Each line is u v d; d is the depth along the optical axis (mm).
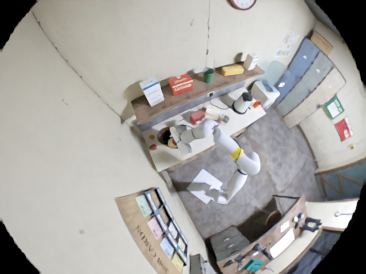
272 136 1775
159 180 1058
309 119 1339
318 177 1093
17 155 63
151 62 548
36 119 135
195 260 454
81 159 273
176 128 636
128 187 471
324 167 1001
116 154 522
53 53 188
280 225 657
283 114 1752
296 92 1216
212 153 1828
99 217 217
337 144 626
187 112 1153
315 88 777
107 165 403
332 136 760
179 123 1010
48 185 122
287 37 532
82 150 294
